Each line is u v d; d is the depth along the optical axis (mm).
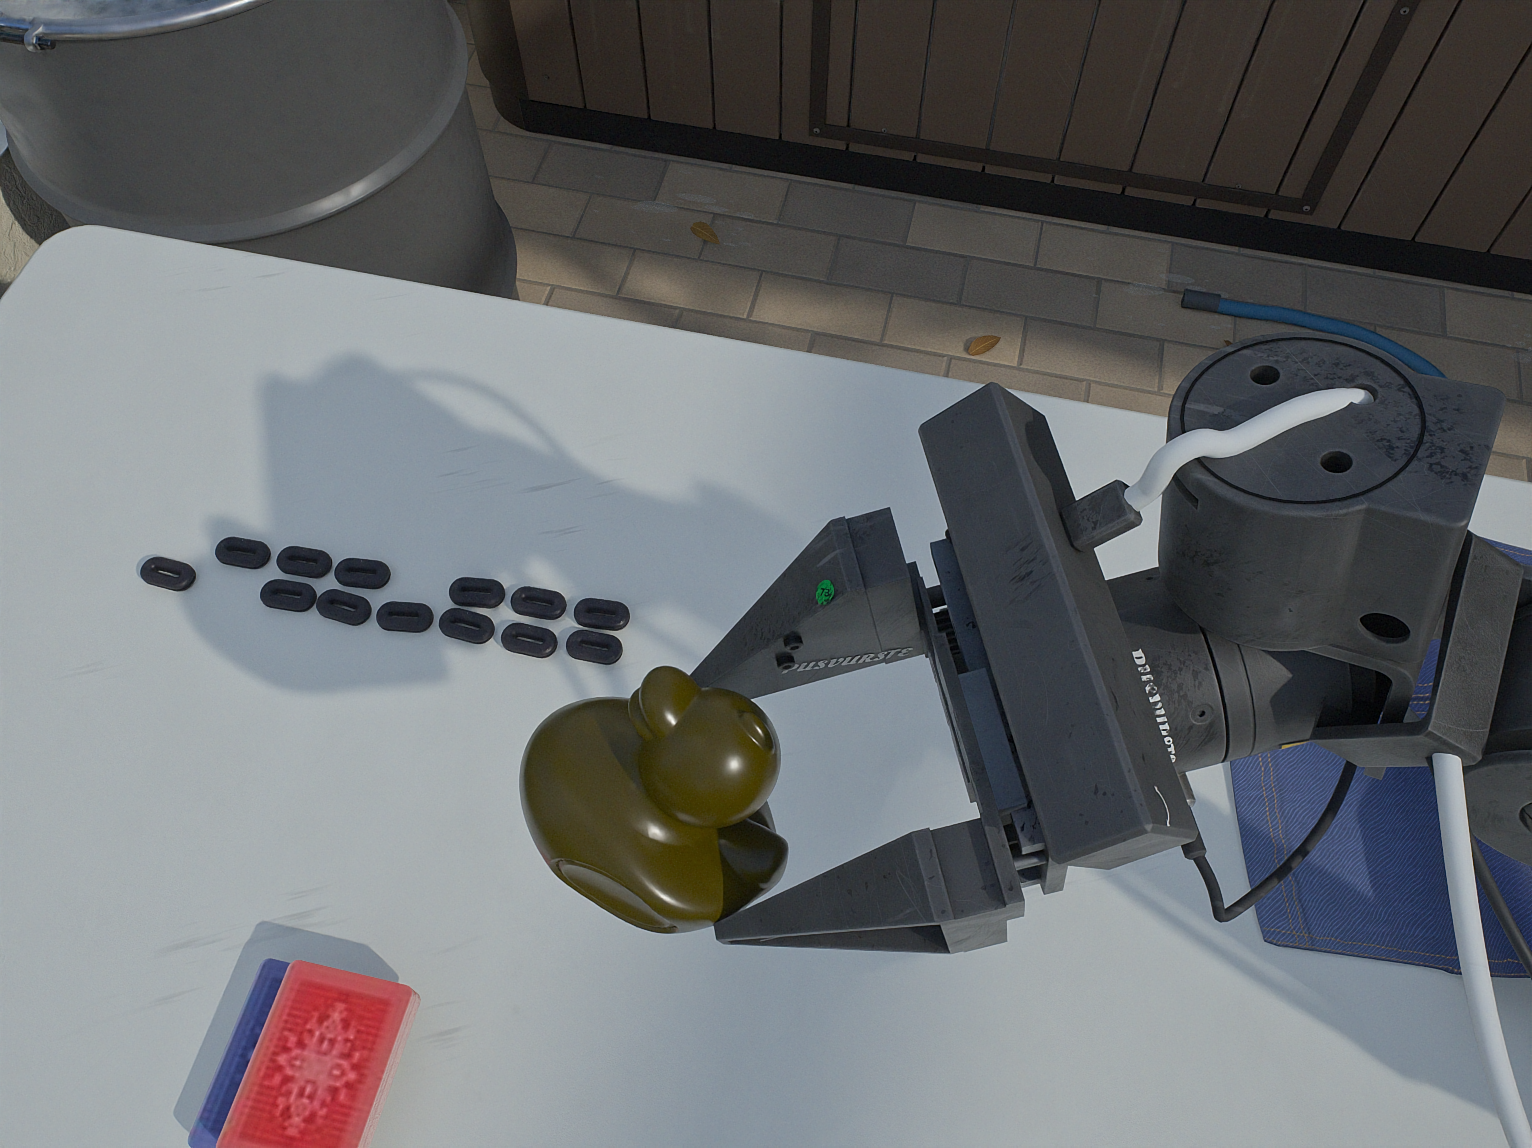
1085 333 1797
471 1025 609
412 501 764
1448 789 318
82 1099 593
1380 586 293
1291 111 1660
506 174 1964
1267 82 1632
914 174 1904
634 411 799
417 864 650
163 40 1024
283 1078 567
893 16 1675
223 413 799
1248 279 1850
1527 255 1767
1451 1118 588
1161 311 1818
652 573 738
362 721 691
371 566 732
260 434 790
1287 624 311
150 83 1054
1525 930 585
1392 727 321
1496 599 326
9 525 756
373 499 765
